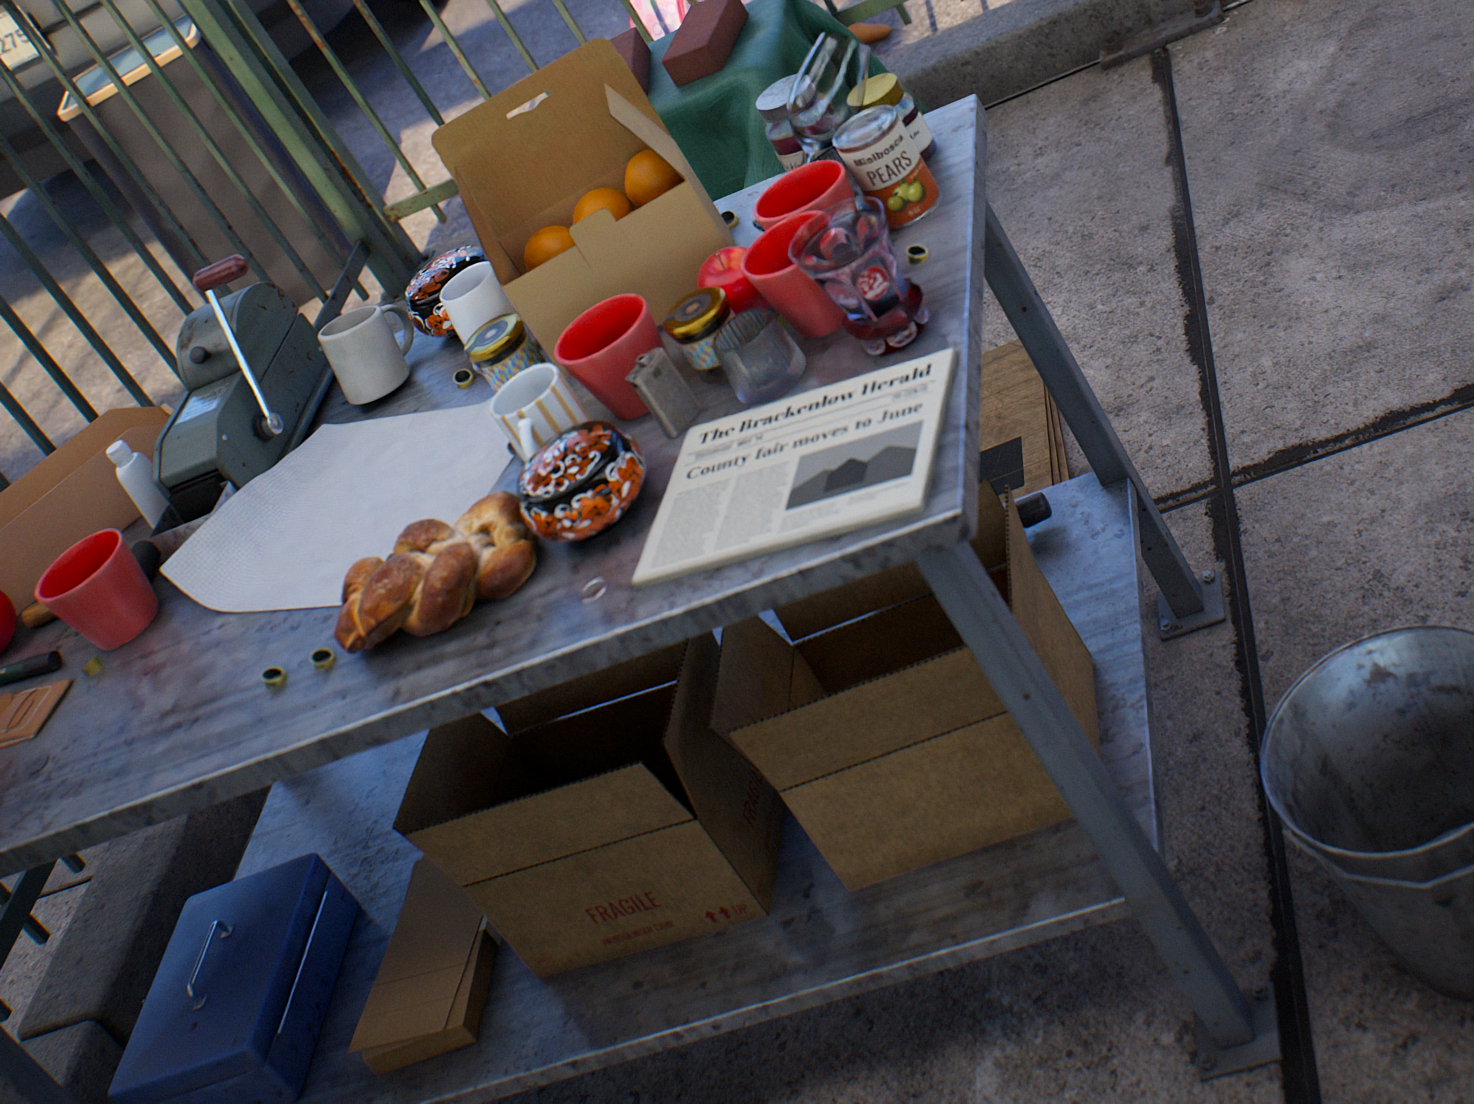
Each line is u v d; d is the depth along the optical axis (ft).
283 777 6.303
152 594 7.399
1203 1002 6.710
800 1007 6.864
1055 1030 7.223
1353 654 6.862
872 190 7.110
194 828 10.244
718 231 7.347
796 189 7.241
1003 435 10.183
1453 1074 6.380
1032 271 11.593
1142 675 7.320
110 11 12.738
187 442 7.618
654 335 6.888
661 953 7.295
